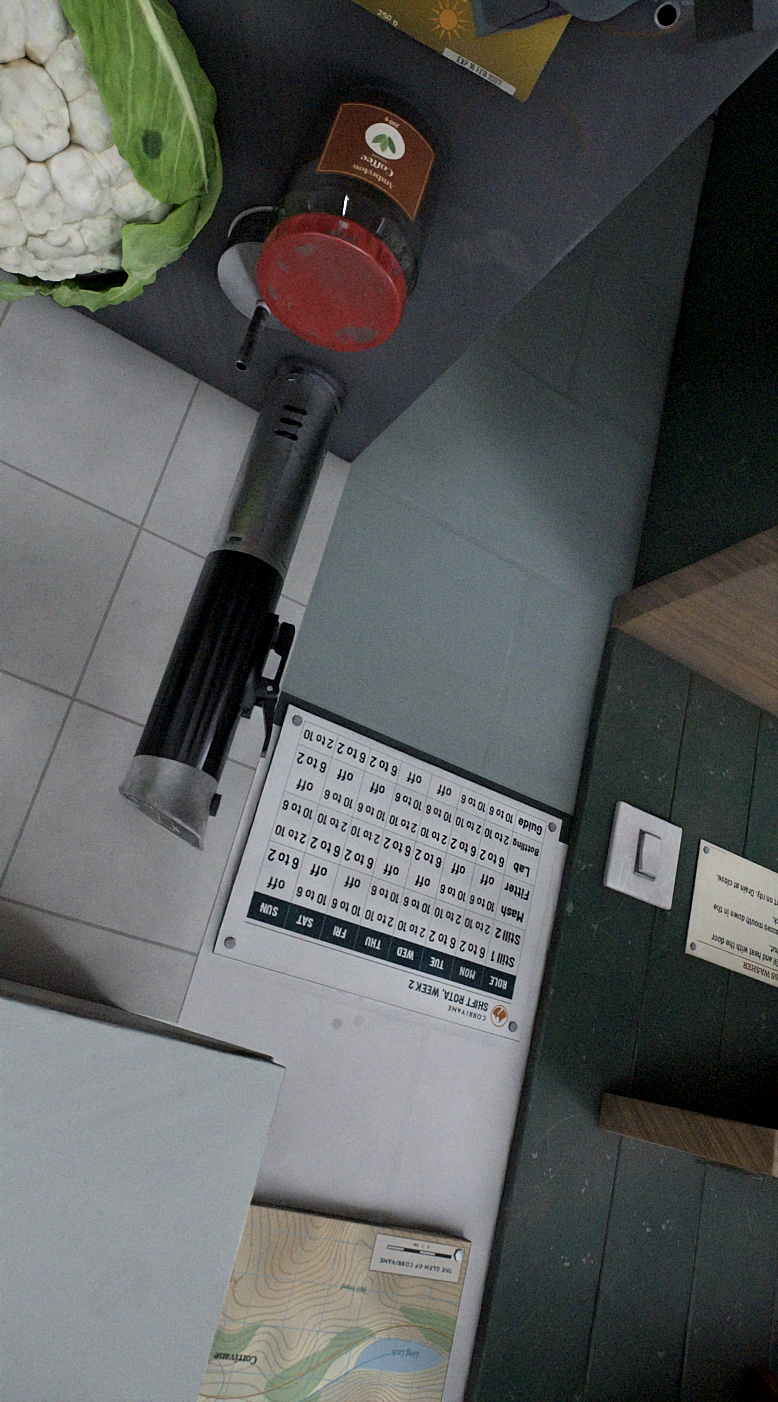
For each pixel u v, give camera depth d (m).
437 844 0.820
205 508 0.762
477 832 0.844
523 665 0.913
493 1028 0.814
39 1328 0.332
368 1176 0.737
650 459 1.064
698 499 0.956
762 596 0.846
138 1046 0.366
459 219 0.576
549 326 1.021
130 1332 0.346
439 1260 0.734
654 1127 0.778
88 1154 0.350
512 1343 0.753
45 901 0.645
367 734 0.811
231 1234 0.371
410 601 0.860
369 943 0.770
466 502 0.915
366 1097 0.748
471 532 0.911
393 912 0.786
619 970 0.880
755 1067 0.945
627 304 1.095
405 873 0.799
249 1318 0.655
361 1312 0.696
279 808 0.752
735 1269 0.883
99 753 0.683
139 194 0.463
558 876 0.887
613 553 1.005
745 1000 0.956
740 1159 0.697
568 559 0.970
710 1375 0.845
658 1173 0.859
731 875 0.975
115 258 0.500
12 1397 0.324
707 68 0.463
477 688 0.880
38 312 0.721
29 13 0.398
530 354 0.998
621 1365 0.800
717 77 0.465
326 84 0.516
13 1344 0.327
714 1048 0.922
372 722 0.816
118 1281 0.347
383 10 0.435
